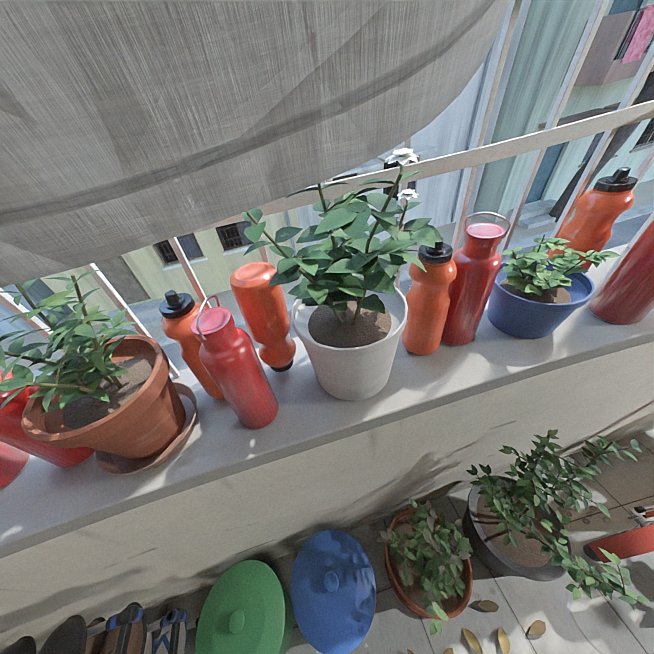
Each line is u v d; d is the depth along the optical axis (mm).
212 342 345
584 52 397
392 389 498
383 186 434
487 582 1016
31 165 56
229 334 353
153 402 389
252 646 776
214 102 55
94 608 870
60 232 65
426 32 59
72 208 62
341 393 477
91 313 339
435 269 416
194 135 58
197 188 65
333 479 737
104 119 53
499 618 958
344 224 217
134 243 70
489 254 424
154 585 904
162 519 618
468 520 1007
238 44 51
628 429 1207
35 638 882
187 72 52
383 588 1034
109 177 60
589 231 540
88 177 59
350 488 820
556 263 495
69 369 341
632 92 452
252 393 413
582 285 506
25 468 486
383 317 448
